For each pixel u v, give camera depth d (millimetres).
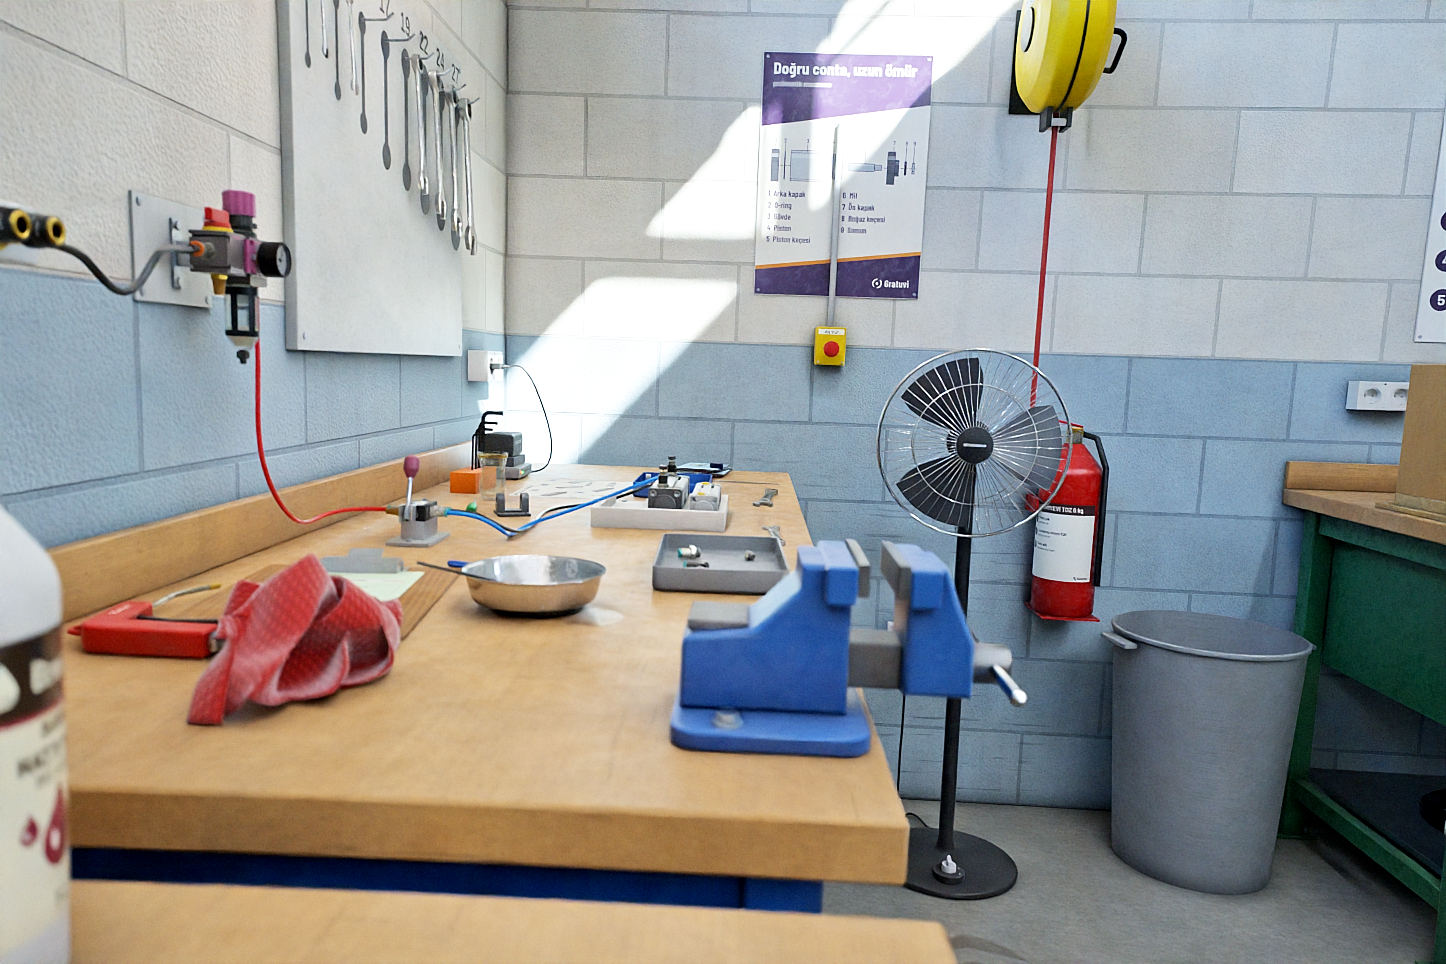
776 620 731
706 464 2494
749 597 1170
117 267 1053
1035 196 2577
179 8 1151
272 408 1396
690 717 725
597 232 2629
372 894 503
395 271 1794
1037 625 2707
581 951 460
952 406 2259
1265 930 2199
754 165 2594
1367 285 2573
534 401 2687
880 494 2681
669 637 987
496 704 780
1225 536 2660
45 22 943
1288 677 2269
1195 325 2600
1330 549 2558
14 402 917
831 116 2569
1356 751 2714
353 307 1614
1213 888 2339
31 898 401
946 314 2620
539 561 1151
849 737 697
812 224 2602
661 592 1179
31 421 939
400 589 1131
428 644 935
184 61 1162
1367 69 2514
